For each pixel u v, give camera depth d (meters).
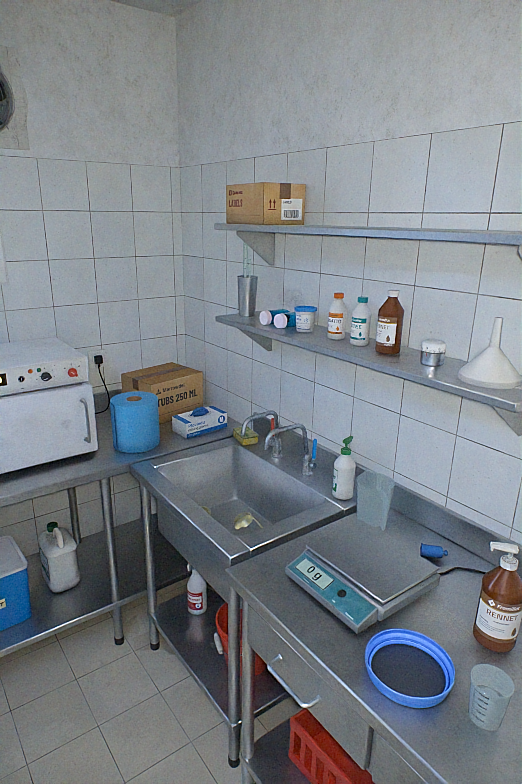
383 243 1.575
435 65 1.339
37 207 2.149
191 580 2.155
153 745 1.855
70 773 1.759
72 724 1.928
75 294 2.335
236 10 1.927
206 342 2.552
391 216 1.534
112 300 2.442
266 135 1.917
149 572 2.127
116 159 2.280
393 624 1.228
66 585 2.258
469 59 1.266
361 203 1.616
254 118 1.955
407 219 1.491
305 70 1.704
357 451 1.830
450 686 1.026
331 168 1.690
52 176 2.150
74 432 1.987
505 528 1.416
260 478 2.089
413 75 1.394
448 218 1.387
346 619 1.206
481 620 1.156
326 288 1.808
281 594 1.321
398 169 1.485
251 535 1.563
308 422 2.022
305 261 1.870
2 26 1.917
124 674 2.140
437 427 1.537
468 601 1.304
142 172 2.361
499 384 1.186
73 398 1.948
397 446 1.676
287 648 1.234
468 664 1.120
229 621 1.587
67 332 2.361
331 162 1.685
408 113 1.427
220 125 2.136
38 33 1.988
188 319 2.659
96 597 2.237
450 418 1.495
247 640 1.394
